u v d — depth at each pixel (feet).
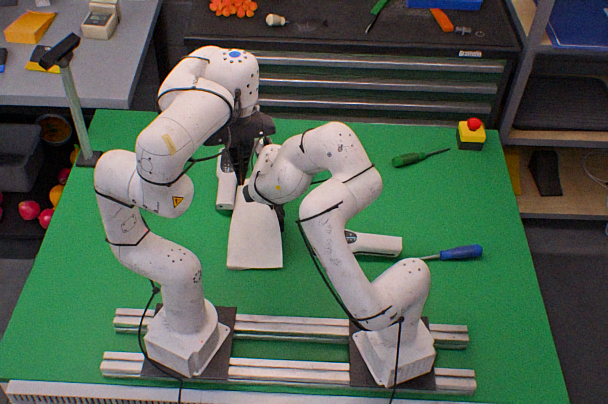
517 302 5.043
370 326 3.719
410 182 5.921
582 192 9.464
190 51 7.074
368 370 4.412
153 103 9.628
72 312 4.812
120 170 3.405
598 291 8.805
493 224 5.603
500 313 4.965
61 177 8.601
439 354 4.695
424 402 4.442
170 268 3.817
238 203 5.458
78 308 4.838
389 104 7.382
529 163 9.724
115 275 5.062
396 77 7.237
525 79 7.491
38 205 8.247
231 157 4.132
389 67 7.012
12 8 7.598
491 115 7.688
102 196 3.534
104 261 5.152
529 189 9.461
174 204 3.354
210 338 4.291
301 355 4.643
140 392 4.407
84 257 5.171
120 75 6.781
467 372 4.455
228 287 5.027
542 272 8.992
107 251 5.223
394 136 6.360
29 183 8.557
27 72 6.750
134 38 7.270
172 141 3.169
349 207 3.658
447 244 5.424
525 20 7.509
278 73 7.201
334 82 7.163
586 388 7.790
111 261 5.155
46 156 9.137
